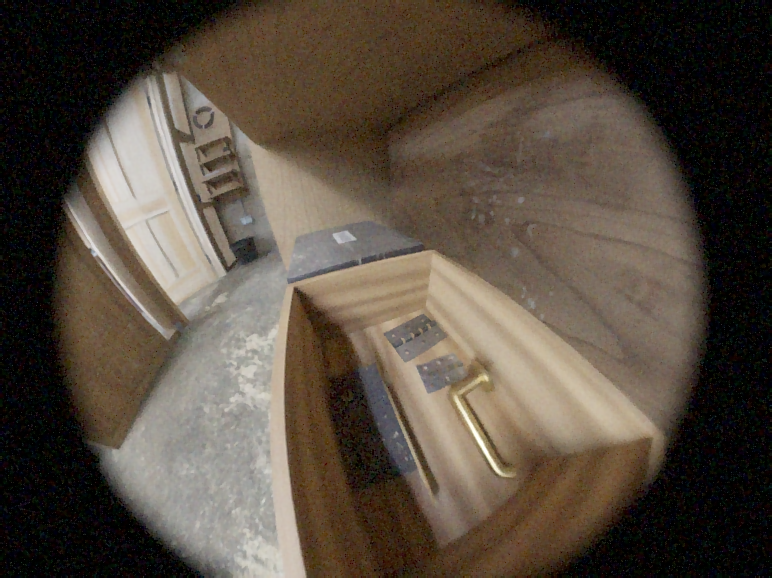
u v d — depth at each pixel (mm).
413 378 222
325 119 289
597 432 51
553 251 168
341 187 509
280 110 196
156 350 409
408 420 173
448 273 241
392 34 66
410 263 262
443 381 210
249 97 125
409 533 68
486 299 180
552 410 98
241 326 644
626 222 65
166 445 176
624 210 63
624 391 75
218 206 1145
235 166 994
